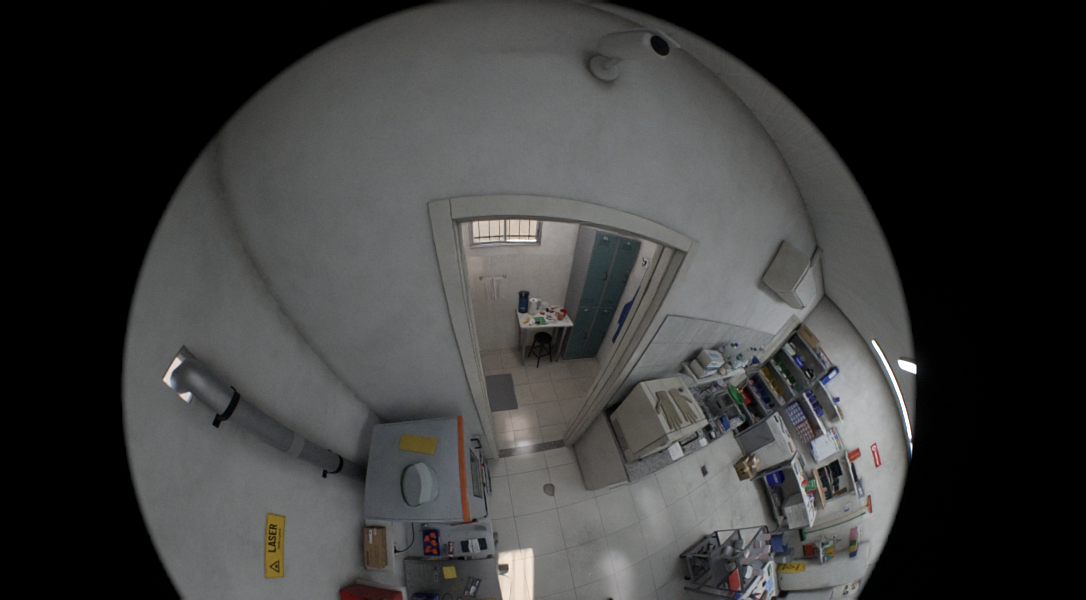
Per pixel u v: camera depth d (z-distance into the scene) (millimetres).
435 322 574
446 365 748
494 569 808
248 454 192
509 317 2578
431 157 202
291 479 324
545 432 2235
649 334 772
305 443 370
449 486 634
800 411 996
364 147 129
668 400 907
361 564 472
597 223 375
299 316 375
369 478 611
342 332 492
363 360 617
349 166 148
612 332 2435
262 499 196
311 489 395
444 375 795
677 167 207
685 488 1746
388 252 354
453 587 718
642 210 339
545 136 195
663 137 147
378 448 692
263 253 170
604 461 1438
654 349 876
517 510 1714
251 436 214
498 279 2003
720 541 1233
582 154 229
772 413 1393
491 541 958
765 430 1503
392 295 456
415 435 743
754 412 1799
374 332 537
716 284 541
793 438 1103
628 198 315
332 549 374
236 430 167
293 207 144
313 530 334
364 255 335
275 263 215
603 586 1208
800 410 981
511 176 273
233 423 147
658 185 268
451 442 738
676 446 1205
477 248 1717
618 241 1465
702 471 1849
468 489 678
